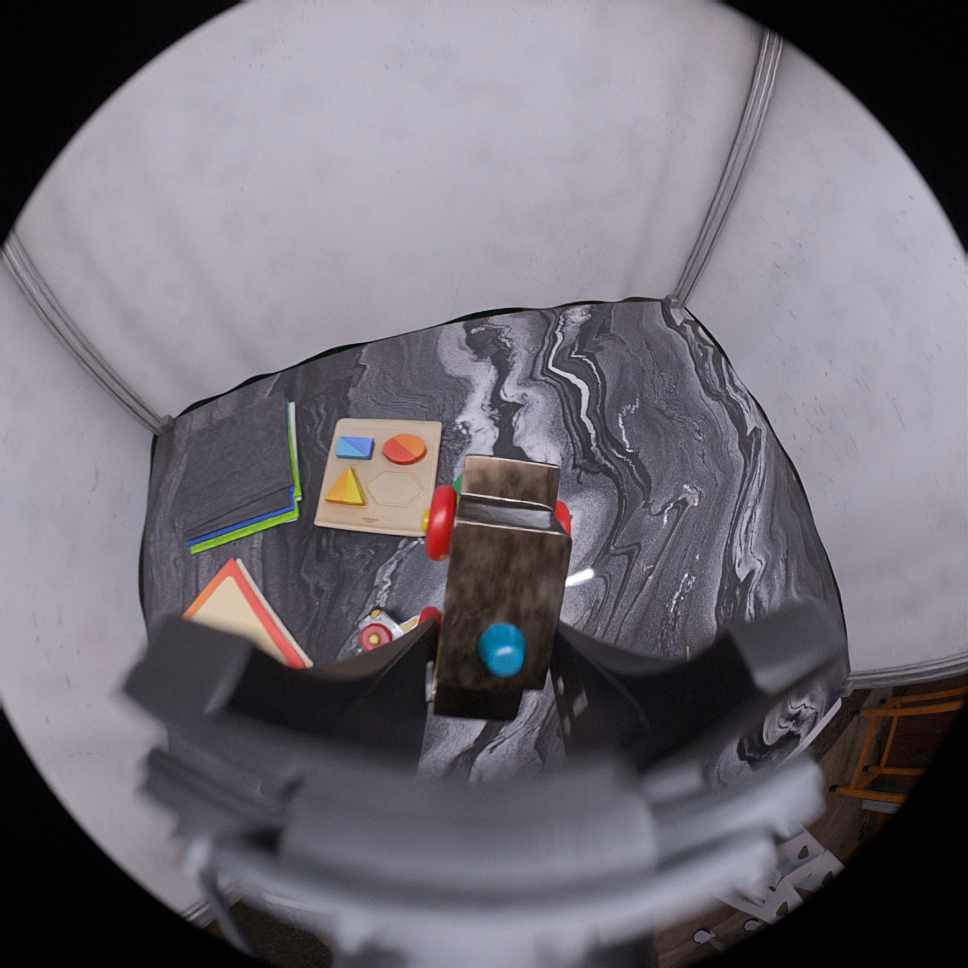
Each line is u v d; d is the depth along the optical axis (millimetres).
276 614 413
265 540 459
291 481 472
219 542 448
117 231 182
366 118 245
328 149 267
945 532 141
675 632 409
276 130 209
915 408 197
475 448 526
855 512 360
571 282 629
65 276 154
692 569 447
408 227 433
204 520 439
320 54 125
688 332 667
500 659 96
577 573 449
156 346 405
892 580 264
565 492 498
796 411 485
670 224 511
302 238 387
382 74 187
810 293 347
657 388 587
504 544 112
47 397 199
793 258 353
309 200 331
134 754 190
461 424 544
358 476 489
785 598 415
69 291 180
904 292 147
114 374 366
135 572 405
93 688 186
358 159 299
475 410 555
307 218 358
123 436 429
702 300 649
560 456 523
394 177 346
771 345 492
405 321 608
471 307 644
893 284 164
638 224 501
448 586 111
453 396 567
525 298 647
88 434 315
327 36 101
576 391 576
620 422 551
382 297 540
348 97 204
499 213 458
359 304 538
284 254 400
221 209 275
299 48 103
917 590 195
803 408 464
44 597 152
